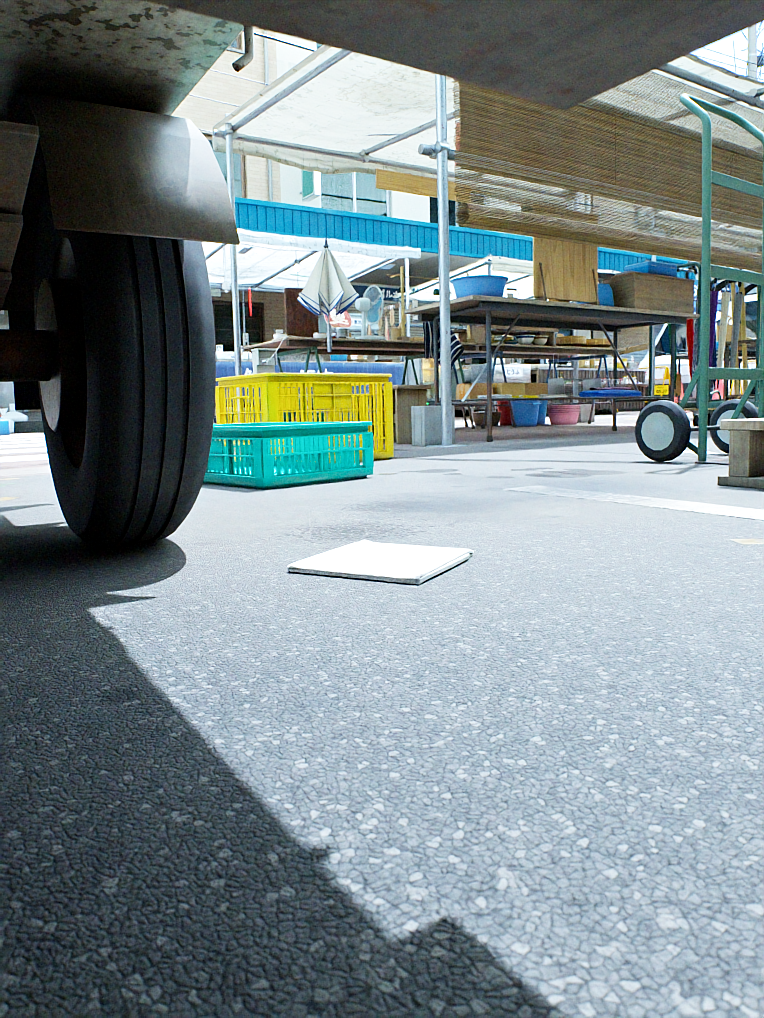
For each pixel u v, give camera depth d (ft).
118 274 2.631
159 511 3.093
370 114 16.187
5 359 3.123
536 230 11.392
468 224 10.766
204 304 2.816
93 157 2.524
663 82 13.930
